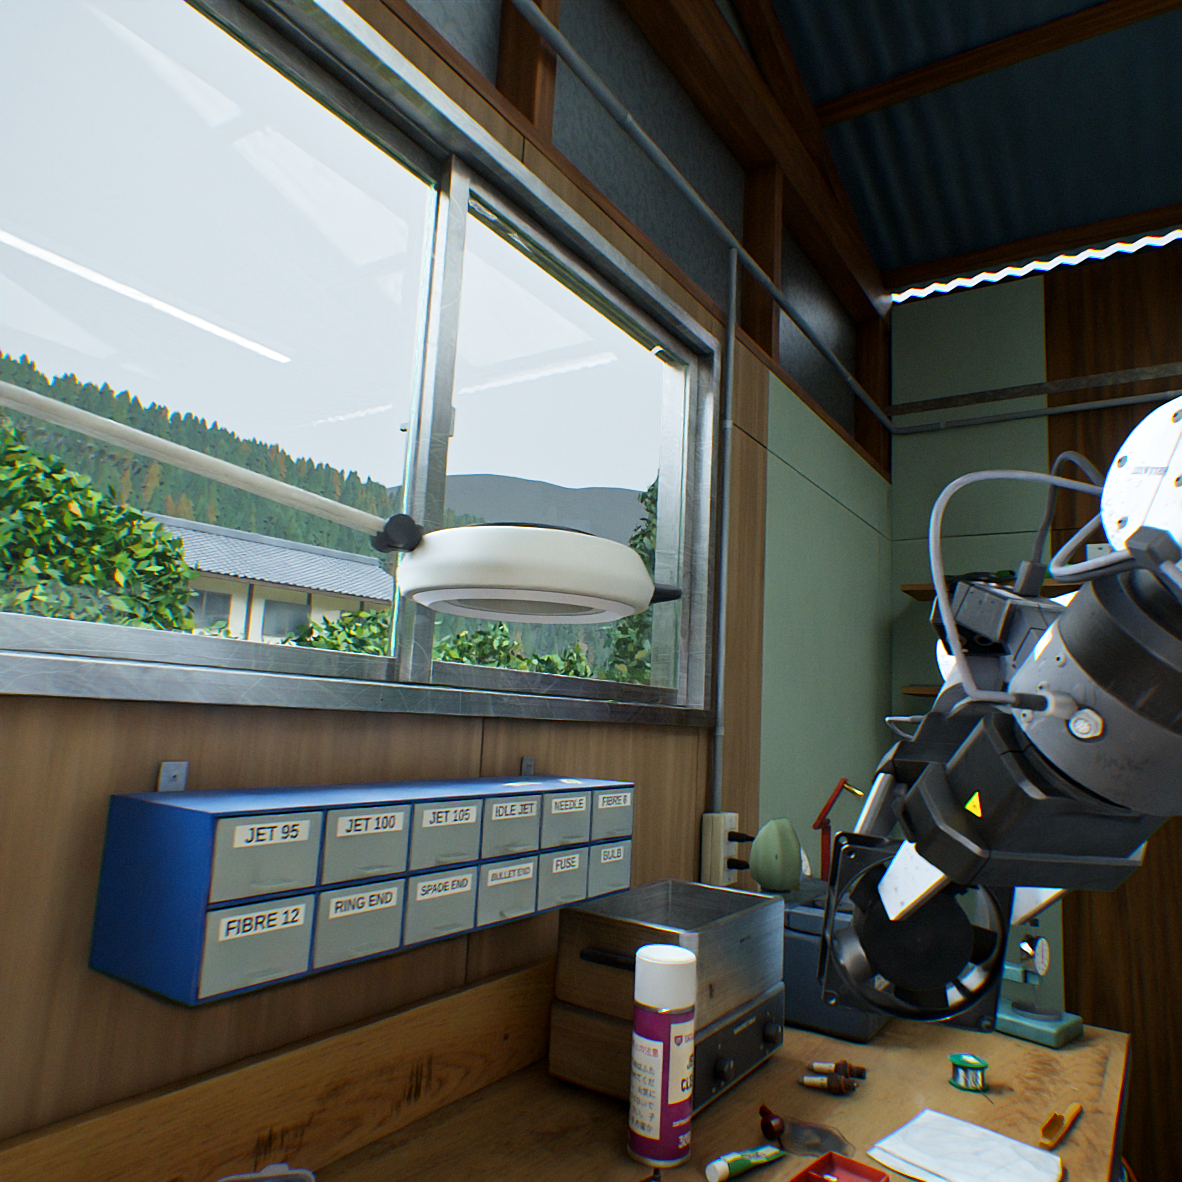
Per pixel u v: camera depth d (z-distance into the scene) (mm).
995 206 2627
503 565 562
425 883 797
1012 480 2623
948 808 408
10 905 641
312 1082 833
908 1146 934
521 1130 935
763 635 1874
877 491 2686
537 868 942
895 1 2128
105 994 695
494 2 1310
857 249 2678
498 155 1152
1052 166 2461
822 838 1600
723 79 1811
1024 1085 1128
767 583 1903
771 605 1917
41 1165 633
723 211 1996
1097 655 345
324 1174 827
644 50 1706
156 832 660
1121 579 353
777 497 1974
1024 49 2120
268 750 830
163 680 725
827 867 1588
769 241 2041
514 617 719
